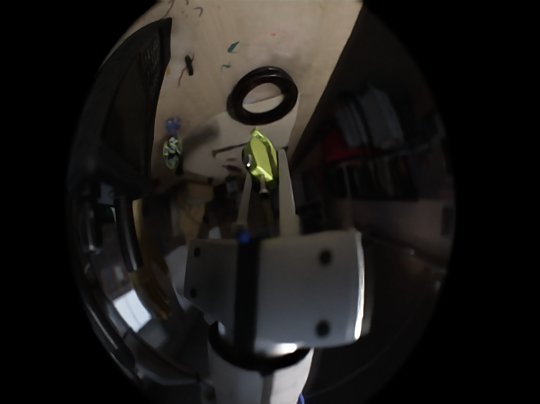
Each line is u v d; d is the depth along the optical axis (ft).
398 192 7.196
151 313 0.278
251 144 0.290
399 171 6.487
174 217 1.737
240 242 0.181
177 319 6.313
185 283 0.208
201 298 0.175
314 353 4.211
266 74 0.392
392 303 3.079
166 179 1.260
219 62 0.312
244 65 0.369
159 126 0.479
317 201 31.874
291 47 0.282
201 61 0.268
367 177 13.632
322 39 0.199
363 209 17.423
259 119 0.773
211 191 2.462
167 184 1.430
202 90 0.430
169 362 0.257
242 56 0.315
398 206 8.070
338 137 6.659
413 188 4.437
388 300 3.679
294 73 0.449
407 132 2.093
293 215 0.235
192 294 0.180
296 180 32.355
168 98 0.351
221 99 0.550
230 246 0.191
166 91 0.306
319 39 0.205
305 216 41.844
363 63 1.314
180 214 1.841
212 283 0.178
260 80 0.418
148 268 0.477
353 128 4.383
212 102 0.545
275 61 0.368
